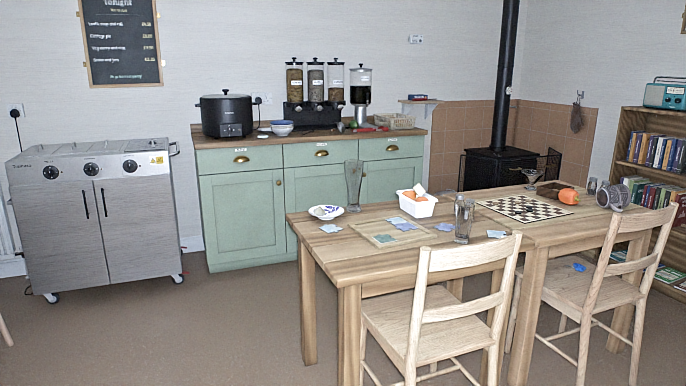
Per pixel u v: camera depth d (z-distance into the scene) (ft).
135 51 8.878
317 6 10.052
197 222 10.386
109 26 8.577
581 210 6.200
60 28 8.301
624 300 5.577
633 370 5.972
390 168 10.166
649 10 9.019
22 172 7.209
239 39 9.617
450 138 12.416
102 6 8.436
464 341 4.769
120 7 8.558
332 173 9.647
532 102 12.439
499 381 6.198
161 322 7.597
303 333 6.358
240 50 9.689
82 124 8.908
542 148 12.272
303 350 6.481
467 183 12.233
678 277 8.608
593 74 10.499
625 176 9.338
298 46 10.144
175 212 8.831
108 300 8.276
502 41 11.097
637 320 5.838
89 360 6.559
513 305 6.578
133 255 8.227
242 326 7.519
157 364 6.514
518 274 6.372
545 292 5.993
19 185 7.243
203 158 8.517
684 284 8.321
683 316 7.739
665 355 6.680
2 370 6.261
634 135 8.931
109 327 7.416
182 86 9.443
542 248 5.346
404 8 10.859
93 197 7.686
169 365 6.498
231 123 8.652
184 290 8.697
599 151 10.580
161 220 8.249
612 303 5.504
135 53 8.888
